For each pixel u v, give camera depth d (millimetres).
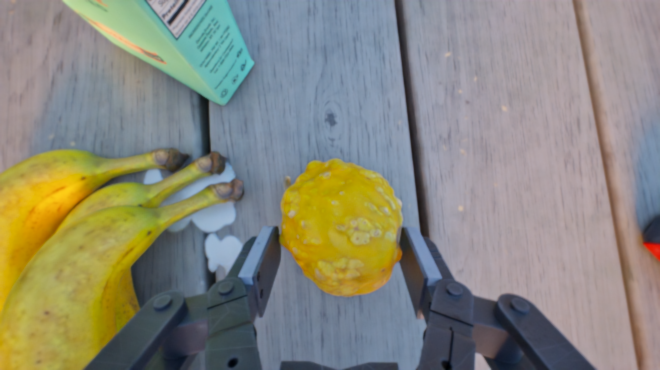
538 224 178
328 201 104
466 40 188
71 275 102
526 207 179
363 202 101
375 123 178
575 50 193
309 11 183
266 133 172
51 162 139
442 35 187
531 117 186
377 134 177
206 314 84
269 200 168
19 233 131
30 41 169
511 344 79
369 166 175
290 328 161
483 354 85
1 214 128
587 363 64
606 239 180
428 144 179
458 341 65
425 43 186
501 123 184
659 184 187
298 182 124
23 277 98
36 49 169
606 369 171
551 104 188
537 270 175
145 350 68
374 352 163
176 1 100
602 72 193
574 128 187
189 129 170
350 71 180
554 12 195
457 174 178
